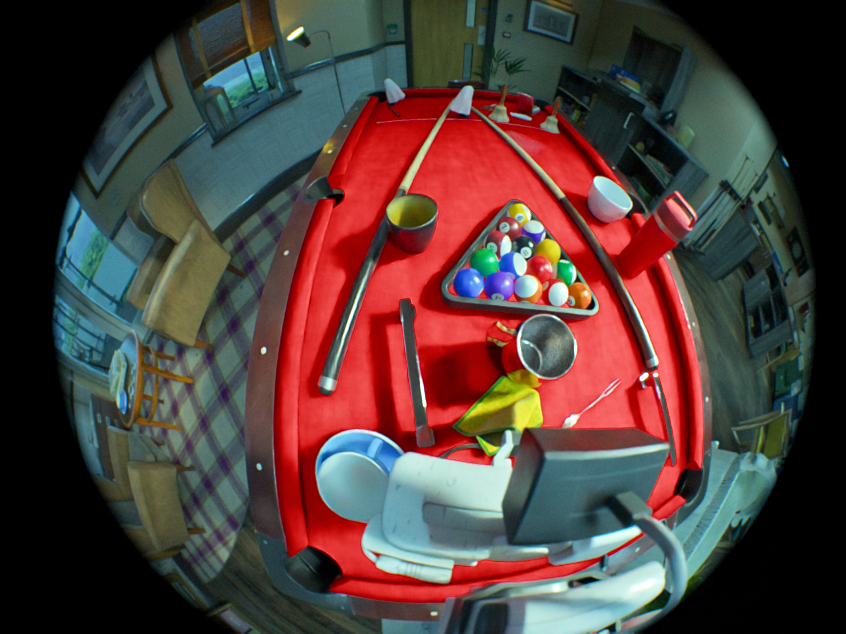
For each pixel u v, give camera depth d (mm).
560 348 318
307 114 1321
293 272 381
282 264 388
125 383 447
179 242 688
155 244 738
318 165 519
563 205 496
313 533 235
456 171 546
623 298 386
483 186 522
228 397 986
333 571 235
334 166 510
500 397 334
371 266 403
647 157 1160
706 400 263
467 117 698
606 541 65
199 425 883
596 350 364
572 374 348
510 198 507
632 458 55
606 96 1252
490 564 219
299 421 316
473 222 472
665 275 391
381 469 238
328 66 1067
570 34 1110
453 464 146
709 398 263
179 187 578
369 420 323
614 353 360
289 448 265
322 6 498
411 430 319
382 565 78
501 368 355
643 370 343
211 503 662
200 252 857
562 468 60
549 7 799
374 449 256
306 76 1024
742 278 1477
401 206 391
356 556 223
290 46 696
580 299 355
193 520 527
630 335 373
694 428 247
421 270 424
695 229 1164
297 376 312
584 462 59
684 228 241
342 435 291
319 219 430
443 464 145
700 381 284
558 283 359
